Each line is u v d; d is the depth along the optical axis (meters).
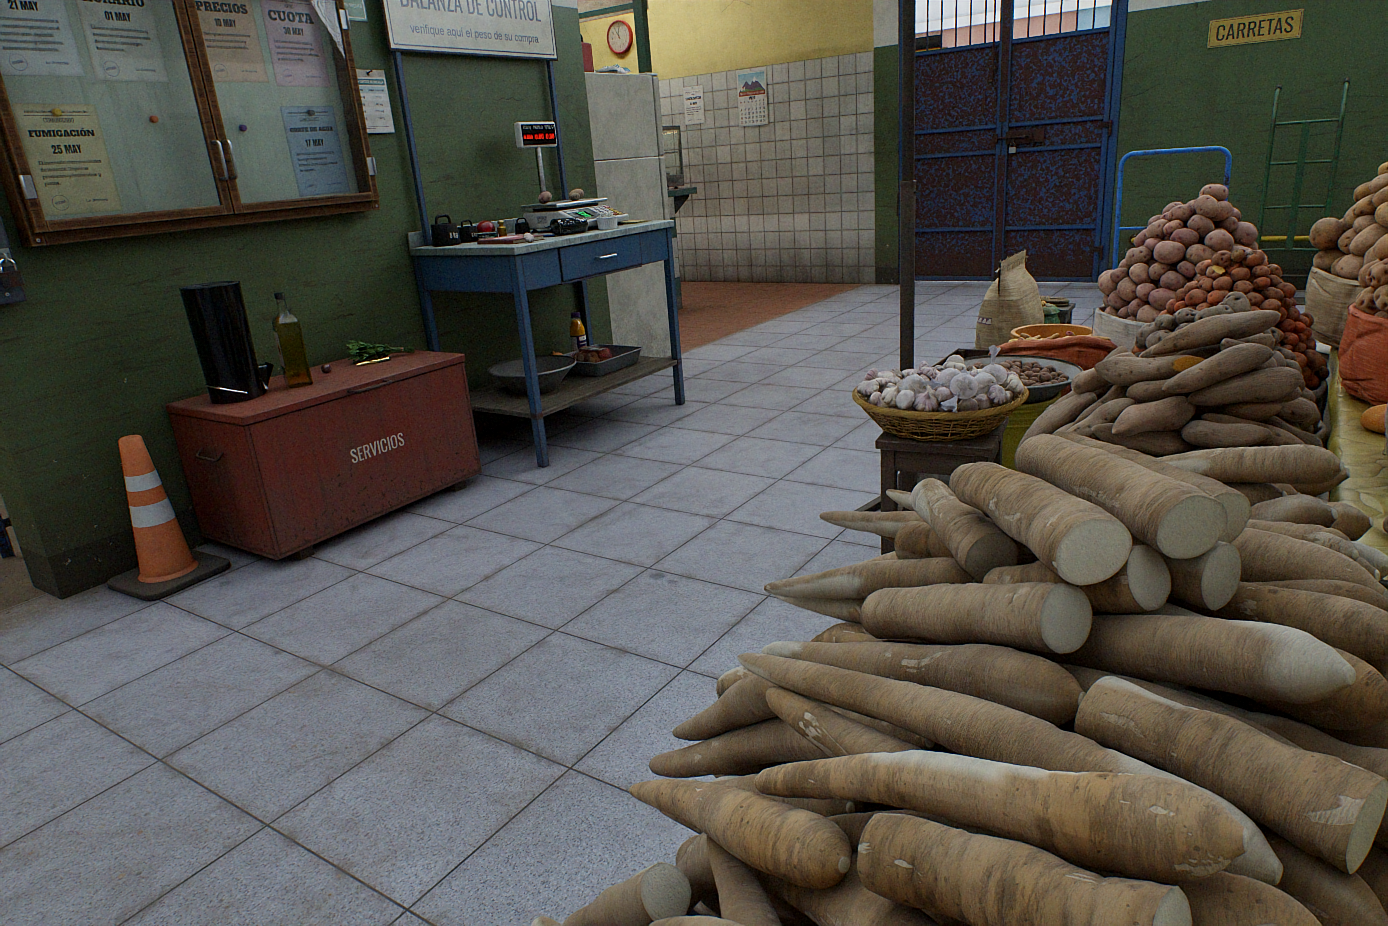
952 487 0.826
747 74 7.524
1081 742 0.490
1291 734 0.513
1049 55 6.275
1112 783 0.420
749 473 3.293
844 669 0.625
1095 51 6.114
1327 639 0.564
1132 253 3.049
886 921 0.464
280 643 2.324
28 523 2.636
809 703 0.620
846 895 0.494
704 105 7.847
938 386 2.194
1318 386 2.388
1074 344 2.864
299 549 2.813
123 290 2.720
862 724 0.596
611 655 2.146
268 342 3.124
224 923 1.446
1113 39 6.019
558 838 1.573
